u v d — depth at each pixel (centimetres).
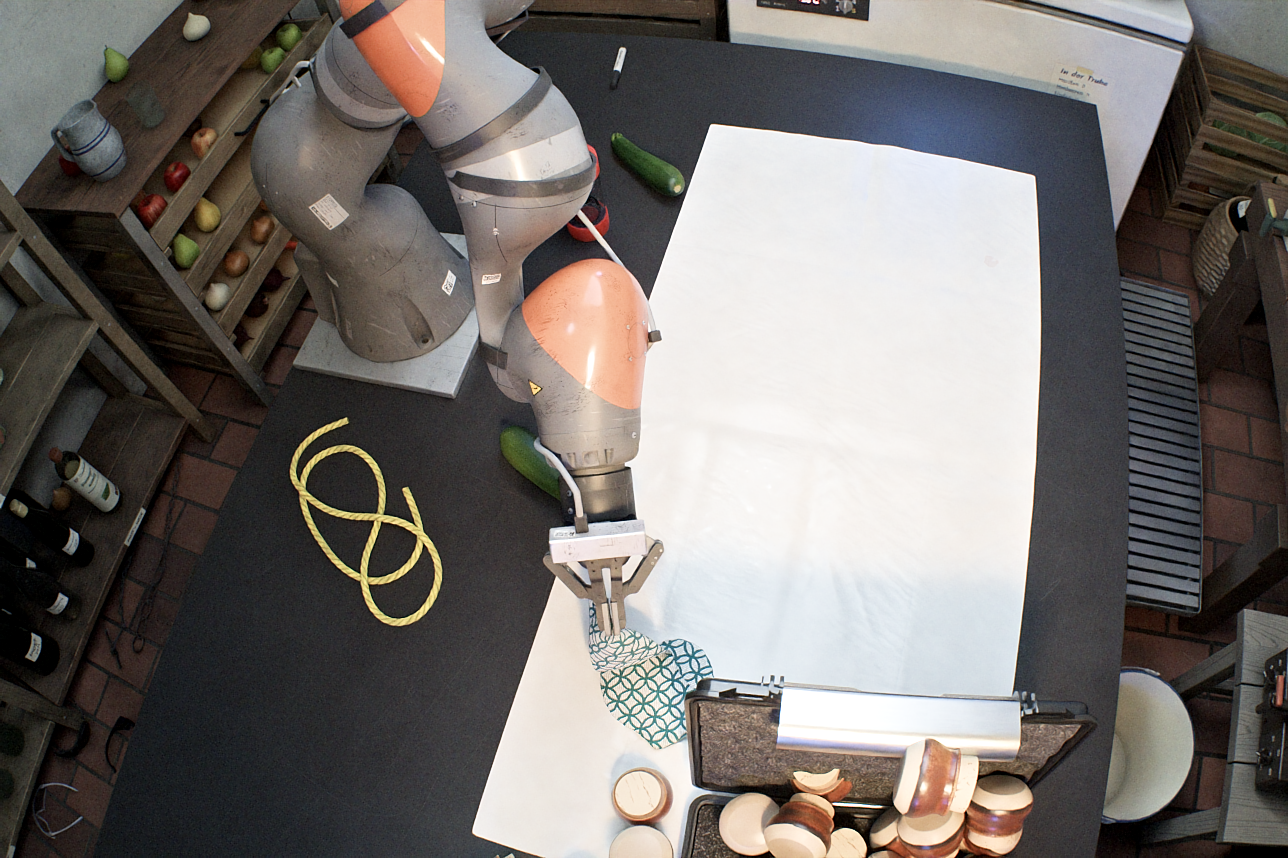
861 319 124.1
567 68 163.5
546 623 106.5
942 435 113.0
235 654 108.5
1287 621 115.4
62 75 166.0
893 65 154.5
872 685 97.8
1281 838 97.4
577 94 158.5
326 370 129.4
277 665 107.2
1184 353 171.6
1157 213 218.2
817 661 100.1
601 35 168.5
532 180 72.4
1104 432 110.5
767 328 125.3
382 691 104.2
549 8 222.8
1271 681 105.6
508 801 95.6
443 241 127.1
